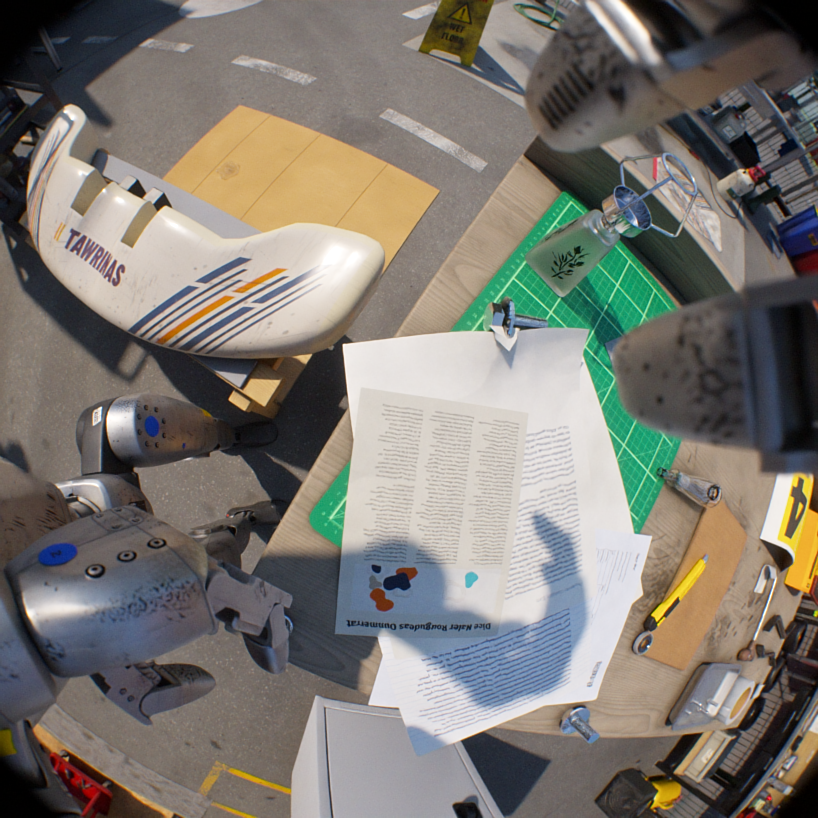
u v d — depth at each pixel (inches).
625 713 13.32
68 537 3.83
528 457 12.43
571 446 12.88
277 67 43.72
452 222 48.32
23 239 31.67
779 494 17.06
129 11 34.02
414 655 11.11
